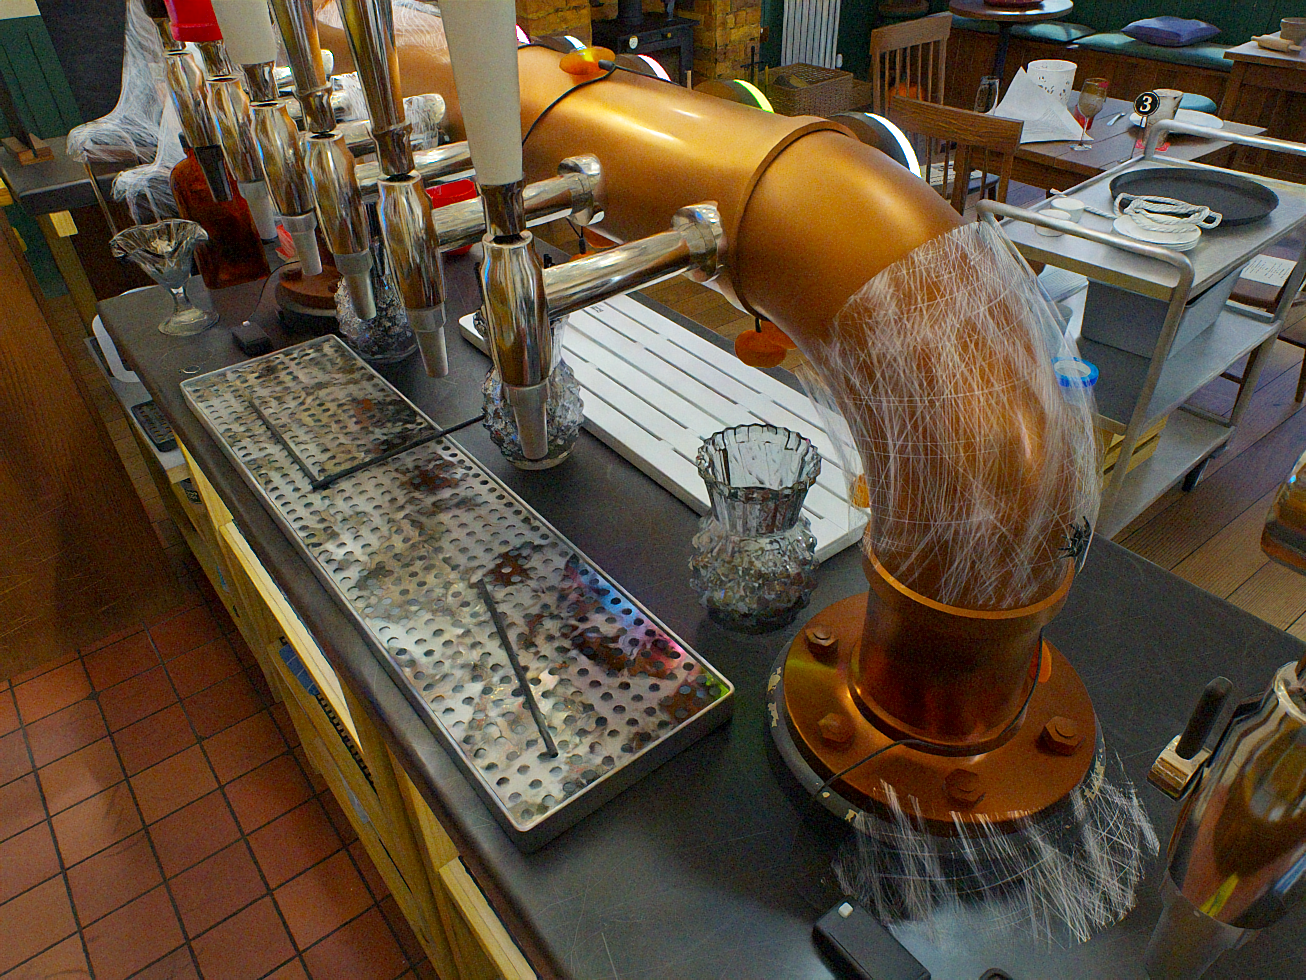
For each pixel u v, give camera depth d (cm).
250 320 127.1
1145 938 55.7
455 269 138.8
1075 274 385.9
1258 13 471.6
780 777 64.4
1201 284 183.6
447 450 98.5
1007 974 51.4
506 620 75.2
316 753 190.2
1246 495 264.9
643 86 62.9
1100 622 76.5
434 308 59.6
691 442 96.1
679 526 88.3
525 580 79.0
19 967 168.7
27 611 219.6
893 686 59.3
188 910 175.9
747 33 515.2
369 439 97.5
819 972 54.7
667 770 66.3
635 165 59.6
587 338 116.7
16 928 174.5
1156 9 507.1
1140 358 225.7
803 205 50.6
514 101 42.6
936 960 55.1
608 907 58.3
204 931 172.5
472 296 131.0
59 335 196.4
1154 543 249.8
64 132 376.9
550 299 49.1
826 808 59.9
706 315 367.9
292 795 195.3
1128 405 209.1
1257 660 72.7
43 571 217.5
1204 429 256.8
